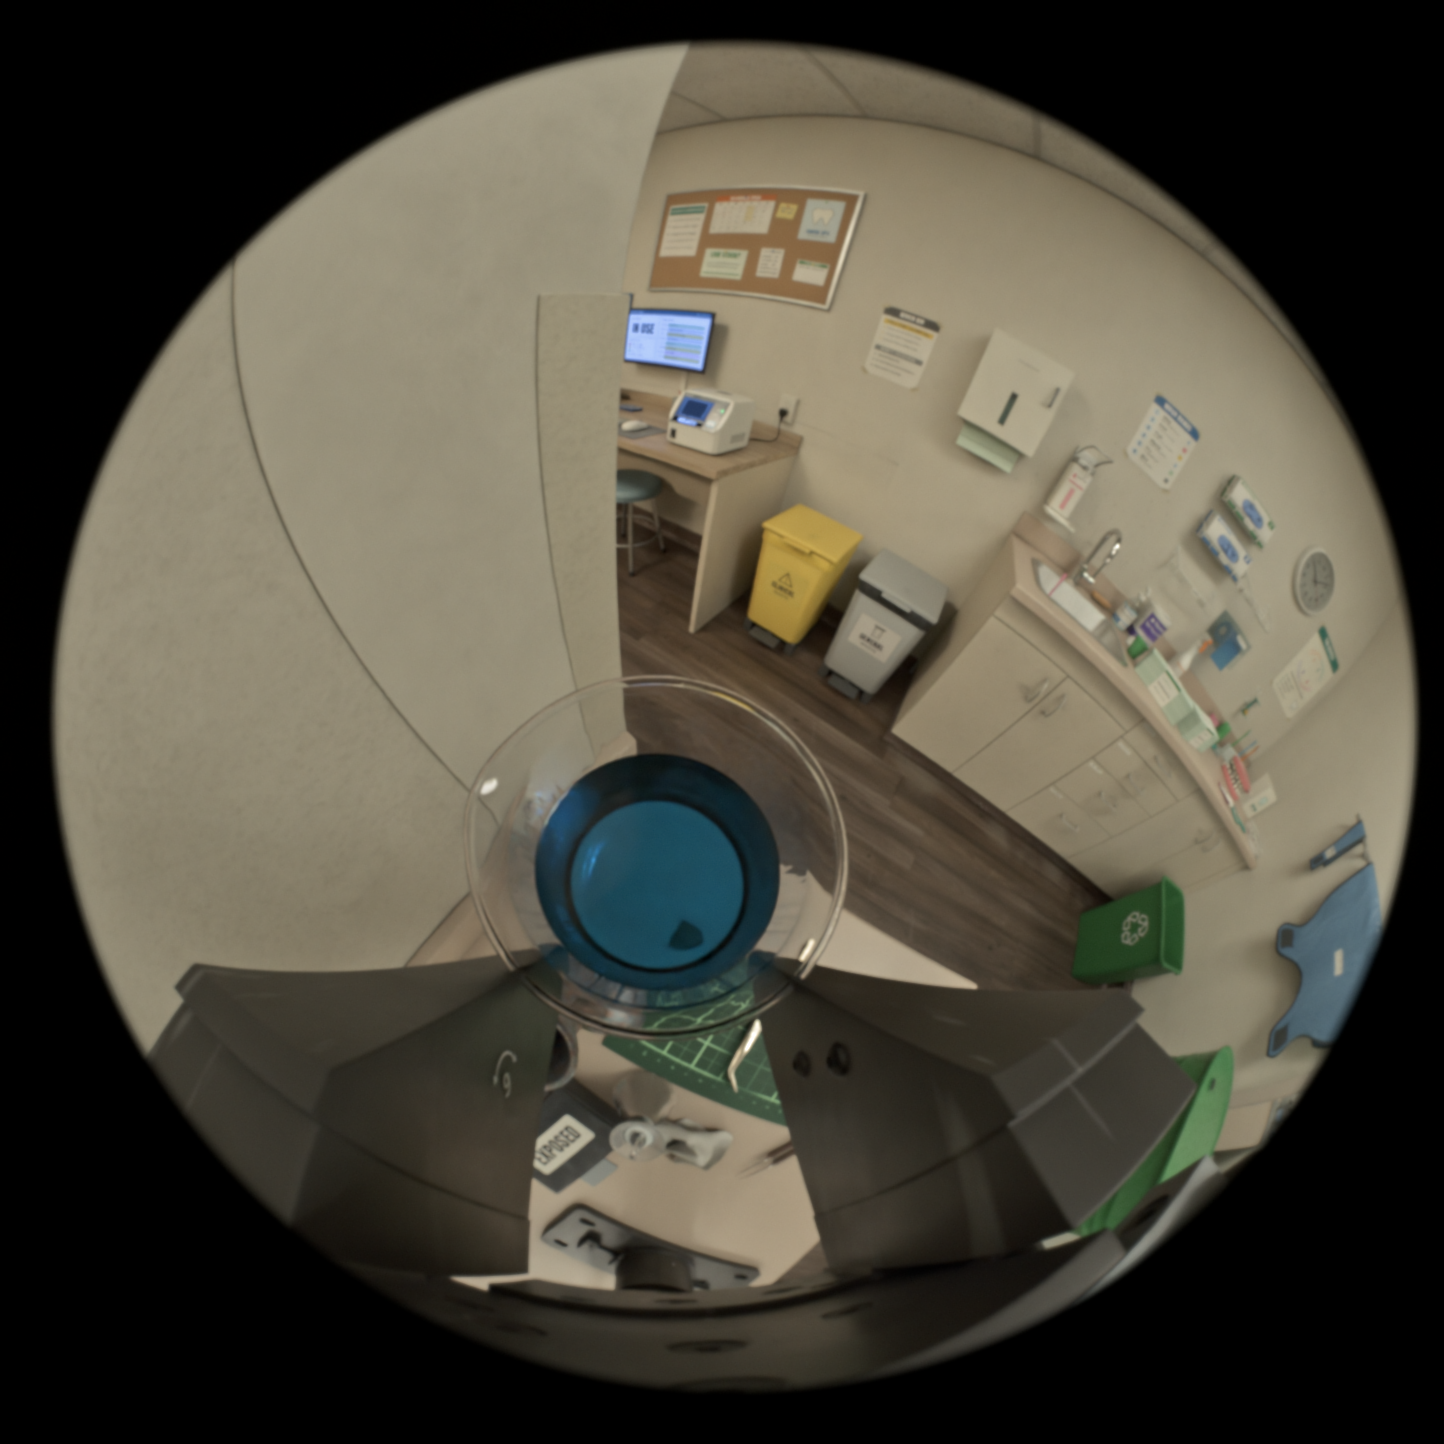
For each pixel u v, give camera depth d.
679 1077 0.219
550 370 0.087
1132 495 0.703
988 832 1.390
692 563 1.981
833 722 1.553
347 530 0.066
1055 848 1.248
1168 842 0.830
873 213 0.456
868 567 1.258
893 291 0.701
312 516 0.053
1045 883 1.287
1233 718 0.731
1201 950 0.578
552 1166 0.126
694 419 1.045
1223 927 0.521
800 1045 0.056
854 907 1.144
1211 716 0.789
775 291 0.870
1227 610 0.601
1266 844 0.458
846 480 1.368
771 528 1.292
